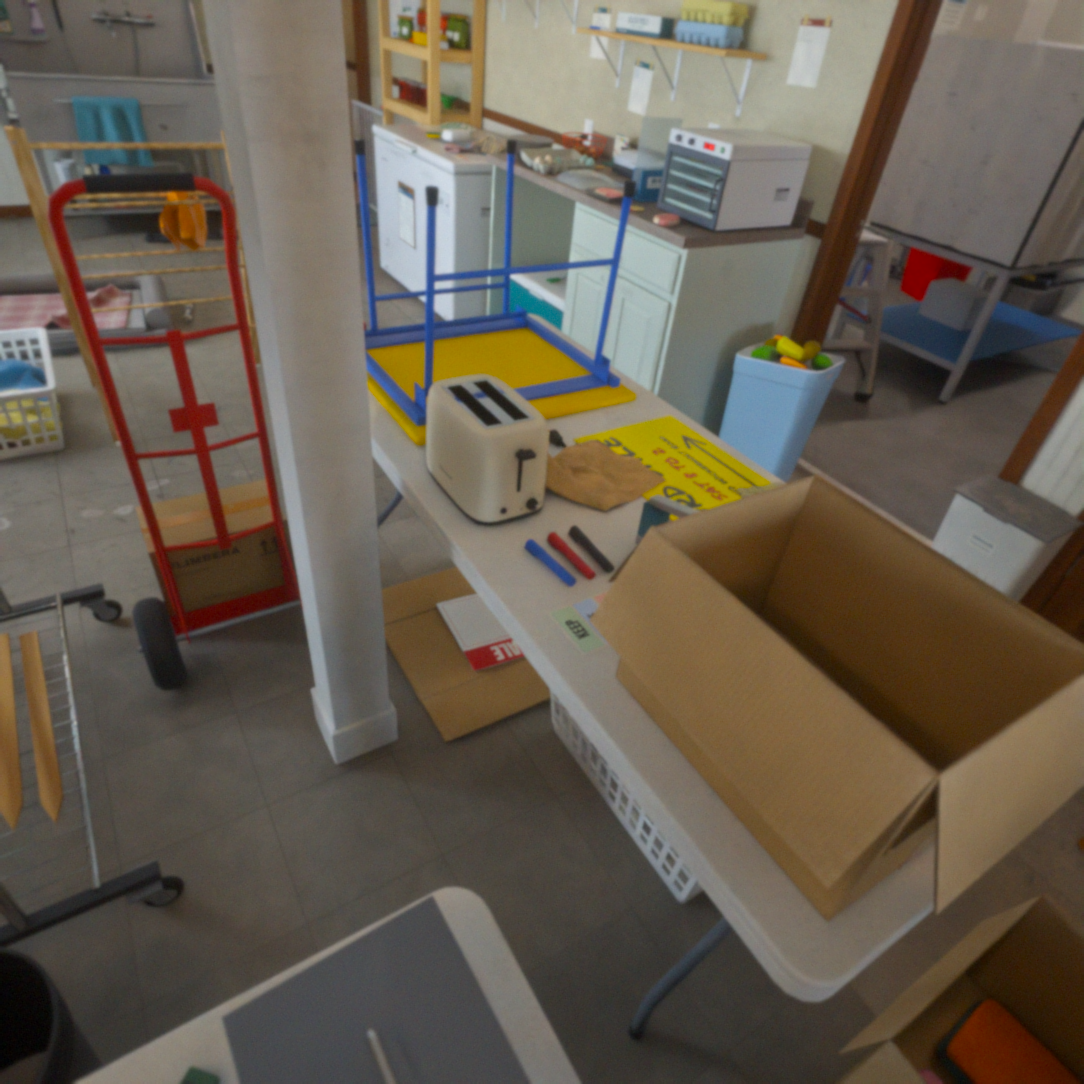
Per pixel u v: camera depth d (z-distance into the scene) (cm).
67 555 223.3
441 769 174.5
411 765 174.6
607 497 139.6
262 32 85.0
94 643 196.1
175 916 142.2
